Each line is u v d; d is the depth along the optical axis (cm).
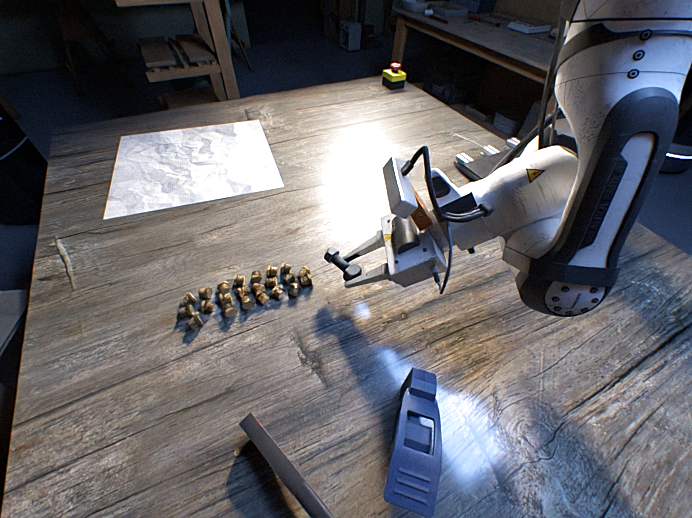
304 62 356.5
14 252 153.8
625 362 50.3
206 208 70.1
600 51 27.8
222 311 52.9
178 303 53.5
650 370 49.6
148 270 57.9
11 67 294.3
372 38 405.1
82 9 281.6
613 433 43.2
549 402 45.6
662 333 54.2
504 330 53.2
